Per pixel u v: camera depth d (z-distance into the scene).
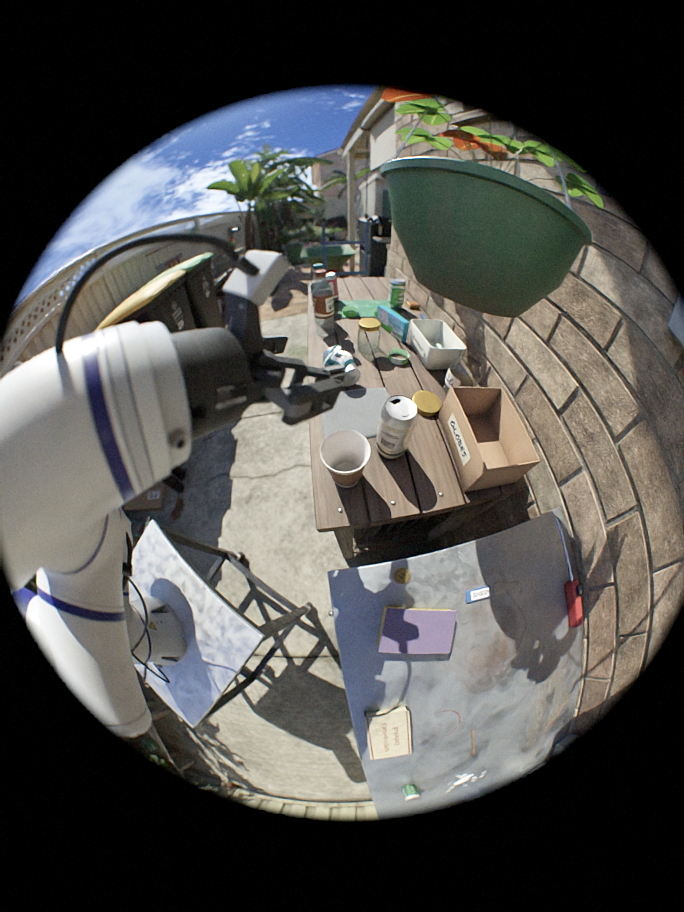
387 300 0.880
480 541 0.317
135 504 1.152
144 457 0.078
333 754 0.428
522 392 0.432
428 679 0.207
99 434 0.053
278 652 0.811
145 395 0.070
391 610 0.249
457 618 0.257
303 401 0.151
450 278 0.170
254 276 0.108
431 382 0.597
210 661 0.312
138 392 0.067
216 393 0.118
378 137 0.490
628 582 0.120
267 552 1.089
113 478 0.067
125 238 0.672
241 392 0.136
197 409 0.120
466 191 0.074
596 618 0.164
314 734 0.524
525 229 0.078
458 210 0.095
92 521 0.058
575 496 0.295
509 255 0.108
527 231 0.079
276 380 0.156
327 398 0.191
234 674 0.304
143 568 0.411
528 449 0.387
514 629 0.230
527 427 0.435
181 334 0.102
